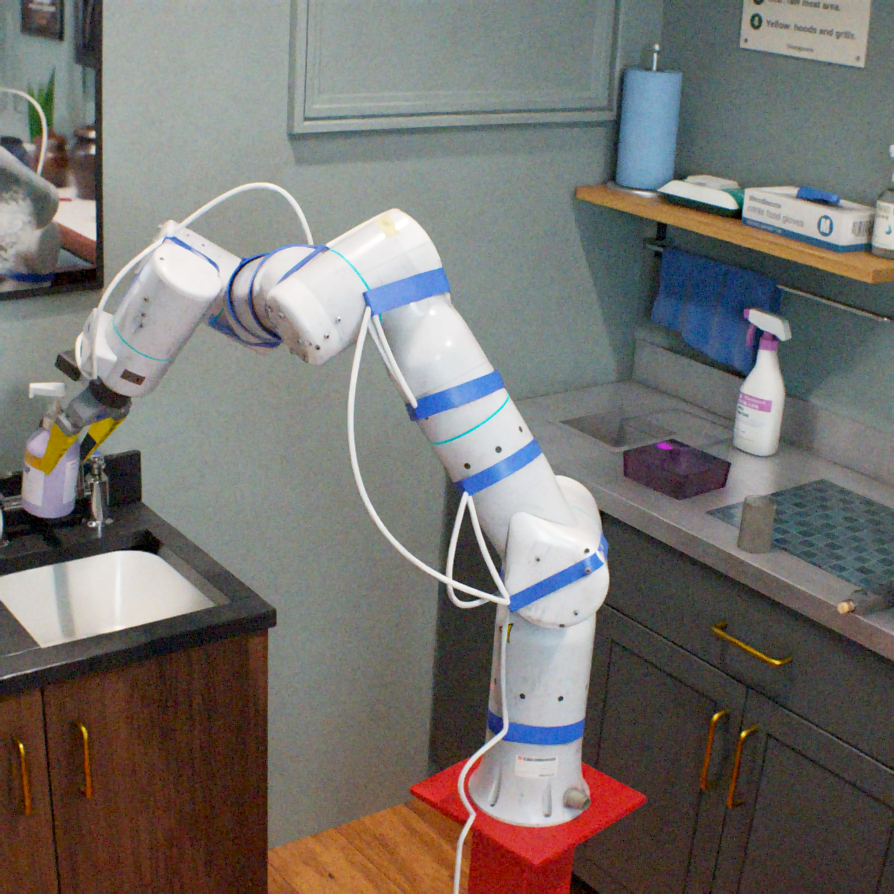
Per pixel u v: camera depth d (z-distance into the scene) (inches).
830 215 91.07
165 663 79.23
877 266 88.14
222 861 86.47
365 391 104.42
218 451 98.63
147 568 90.66
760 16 101.15
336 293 59.31
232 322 70.55
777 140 102.46
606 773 100.71
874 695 79.25
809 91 99.14
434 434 61.93
